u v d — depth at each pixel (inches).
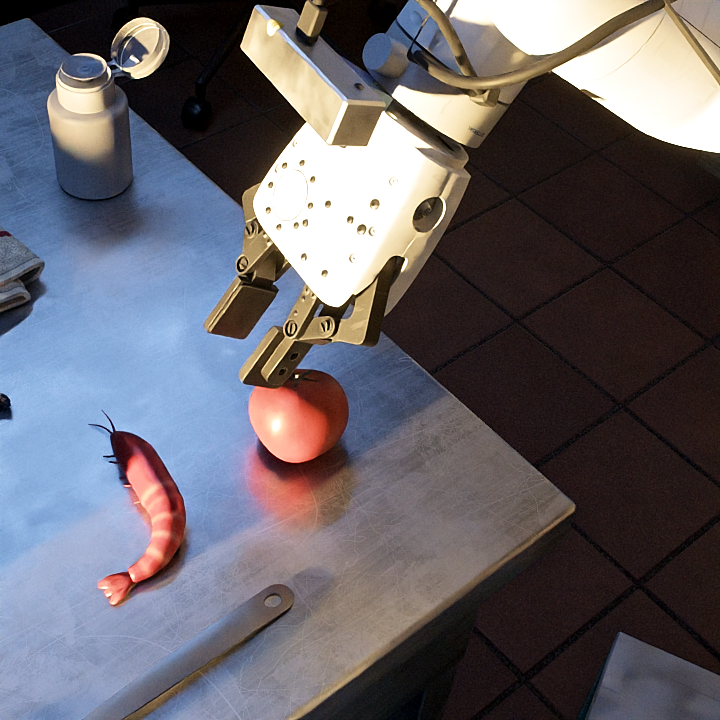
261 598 27.58
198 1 100.70
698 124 21.91
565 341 83.21
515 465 31.12
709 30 20.85
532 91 103.74
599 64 20.64
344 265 24.60
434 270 87.01
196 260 35.36
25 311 33.35
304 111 22.07
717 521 73.80
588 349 82.87
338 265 24.70
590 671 65.88
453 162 24.39
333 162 24.99
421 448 31.23
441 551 29.10
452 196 24.51
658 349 83.47
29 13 105.24
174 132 95.46
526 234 90.68
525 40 20.46
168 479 28.98
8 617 26.88
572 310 85.40
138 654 26.54
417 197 24.01
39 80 40.76
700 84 21.25
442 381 79.64
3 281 32.78
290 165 25.94
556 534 30.57
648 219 93.14
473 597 29.09
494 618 67.62
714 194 96.03
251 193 27.58
